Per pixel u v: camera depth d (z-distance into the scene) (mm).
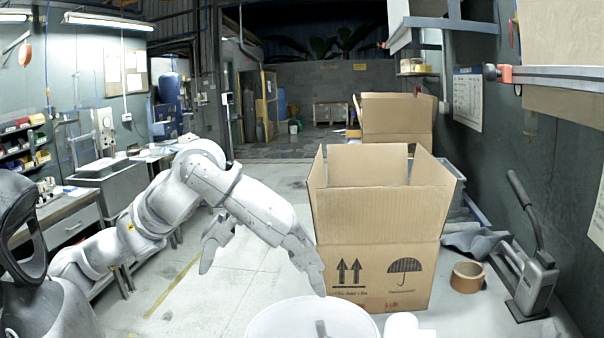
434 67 2060
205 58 5513
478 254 790
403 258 614
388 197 568
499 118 1038
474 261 731
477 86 1232
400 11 1211
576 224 530
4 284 222
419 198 562
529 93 464
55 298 295
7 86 1362
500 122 1031
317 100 10679
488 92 1129
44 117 1642
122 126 2808
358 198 574
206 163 311
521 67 444
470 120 1365
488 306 608
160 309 1826
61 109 1967
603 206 423
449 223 1068
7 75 1345
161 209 312
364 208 581
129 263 2065
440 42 1817
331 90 10507
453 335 547
